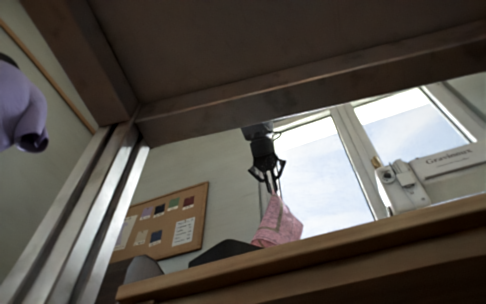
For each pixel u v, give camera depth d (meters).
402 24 0.318
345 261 0.507
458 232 0.474
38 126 0.967
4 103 0.921
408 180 0.740
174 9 0.308
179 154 2.089
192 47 0.329
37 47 1.977
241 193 1.589
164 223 1.627
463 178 0.731
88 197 0.252
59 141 1.911
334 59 0.329
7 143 0.937
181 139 0.351
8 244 1.446
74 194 0.263
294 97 0.322
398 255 0.483
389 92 0.320
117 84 0.324
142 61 0.338
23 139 1.017
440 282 0.559
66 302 0.200
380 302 0.597
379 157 1.440
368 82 0.314
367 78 0.311
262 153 1.010
